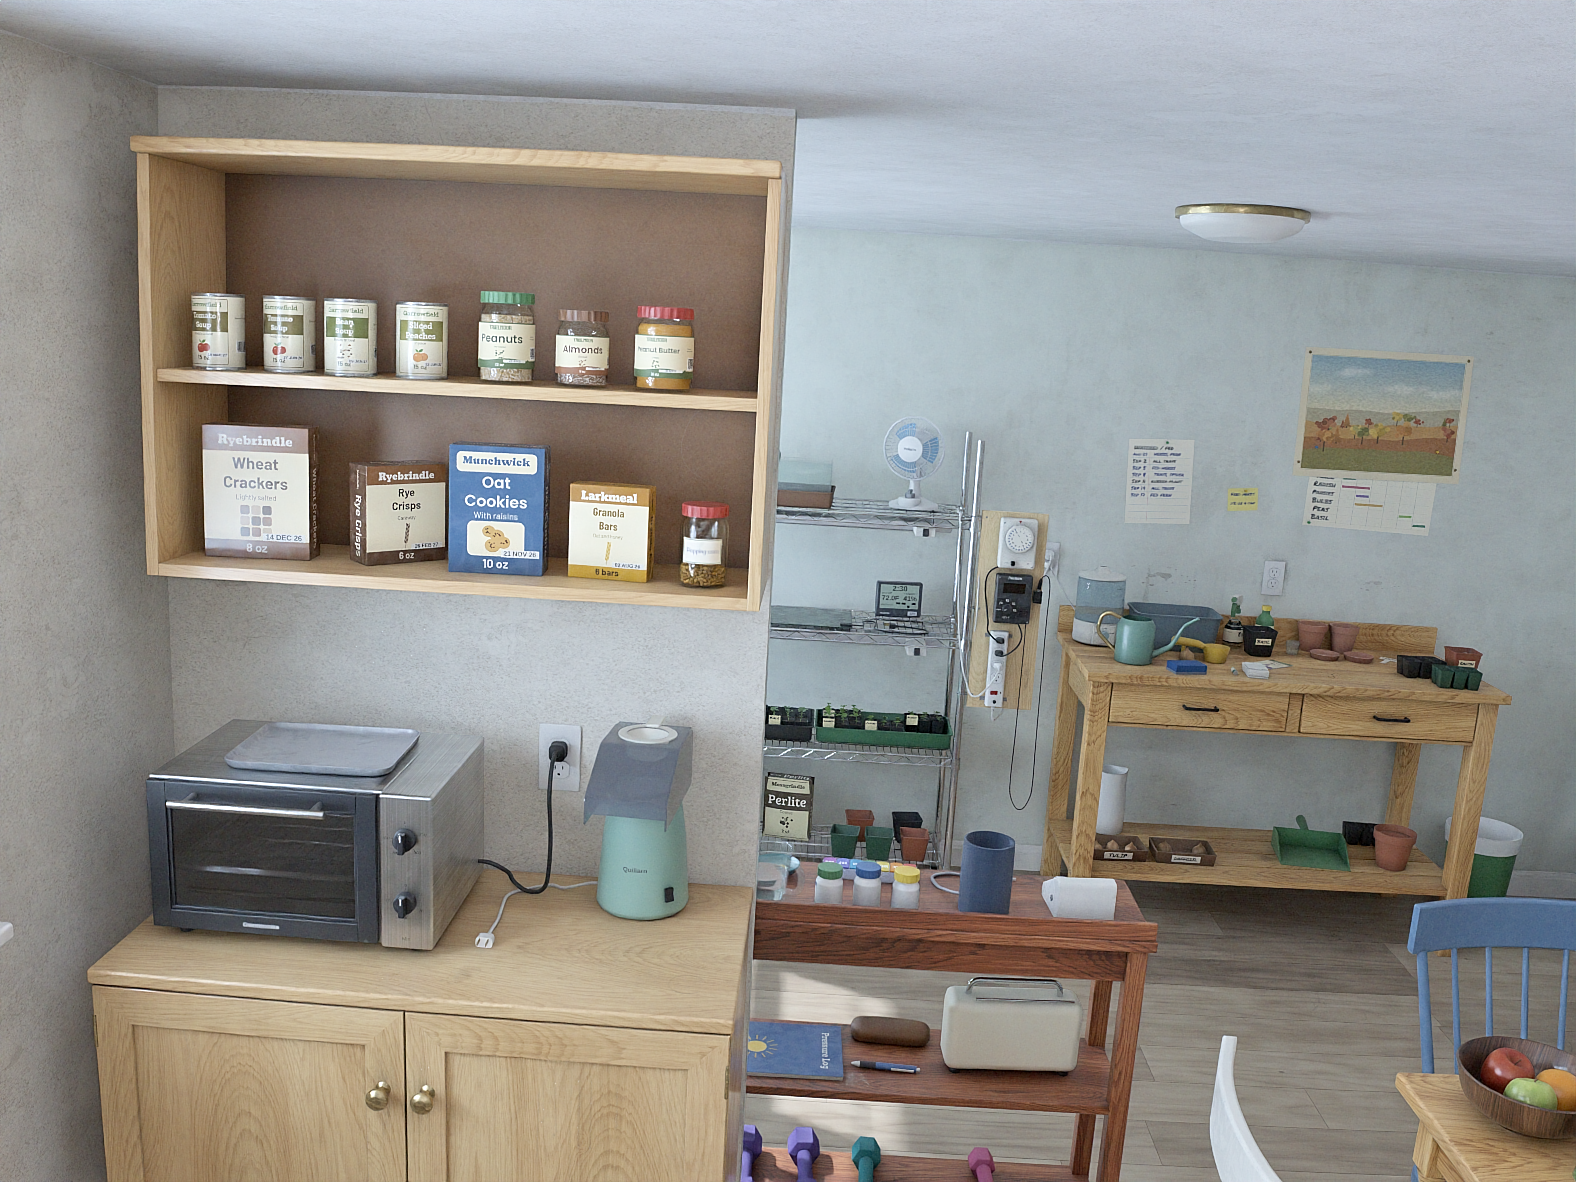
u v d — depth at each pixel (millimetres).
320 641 2200
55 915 1893
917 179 2831
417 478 2021
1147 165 2396
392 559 2017
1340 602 4450
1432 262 4078
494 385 1873
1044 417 4367
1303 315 4277
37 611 1812
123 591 2045
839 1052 2589
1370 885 4083
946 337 4328
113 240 1946
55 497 1840
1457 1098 1916
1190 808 4602
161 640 2178
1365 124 1830
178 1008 1823
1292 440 4354
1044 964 2414
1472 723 3957
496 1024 1810
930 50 1550
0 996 1762
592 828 2246
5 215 1677
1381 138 1932
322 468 2137
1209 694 3966
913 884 2416
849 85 1801
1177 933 4196
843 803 4638
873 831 4366
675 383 1906
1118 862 4178
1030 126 2051
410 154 1785
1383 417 4326
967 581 4054
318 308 2089
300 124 2044
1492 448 4337
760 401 1853
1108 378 4336
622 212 2047
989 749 4585
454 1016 1811
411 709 2217
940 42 1504
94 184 1882
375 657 2202
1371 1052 3506
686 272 2062
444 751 2062
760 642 2177
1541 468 4344
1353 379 4306
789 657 4546
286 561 1995
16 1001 1801
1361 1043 3552
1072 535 4437
